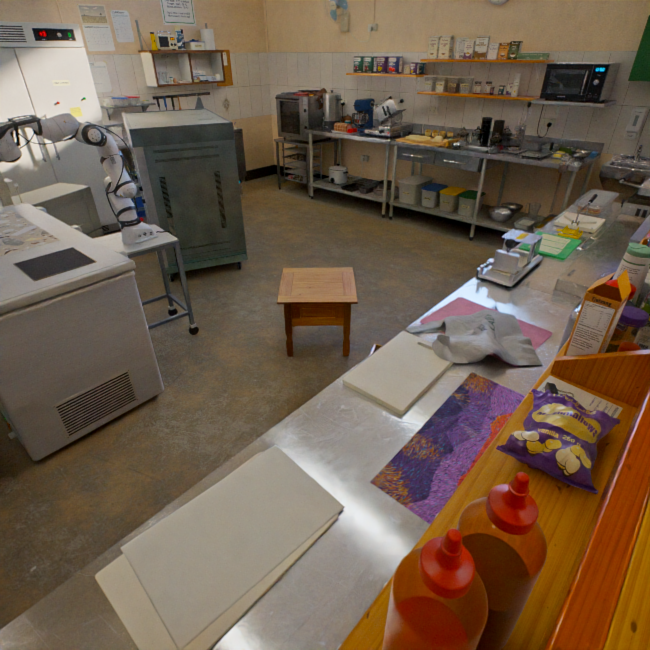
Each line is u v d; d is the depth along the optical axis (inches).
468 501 26.38
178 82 211.04
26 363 77.22
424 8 184.94
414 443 44.17
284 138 241.62
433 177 213.28
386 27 199.05
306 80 240.28
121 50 195.35
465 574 14.09
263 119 265.34
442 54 180.55
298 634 29.84
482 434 45.14
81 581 32.92
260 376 109.18
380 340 122.31
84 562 69.73
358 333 125.40
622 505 16.34
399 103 190.54
